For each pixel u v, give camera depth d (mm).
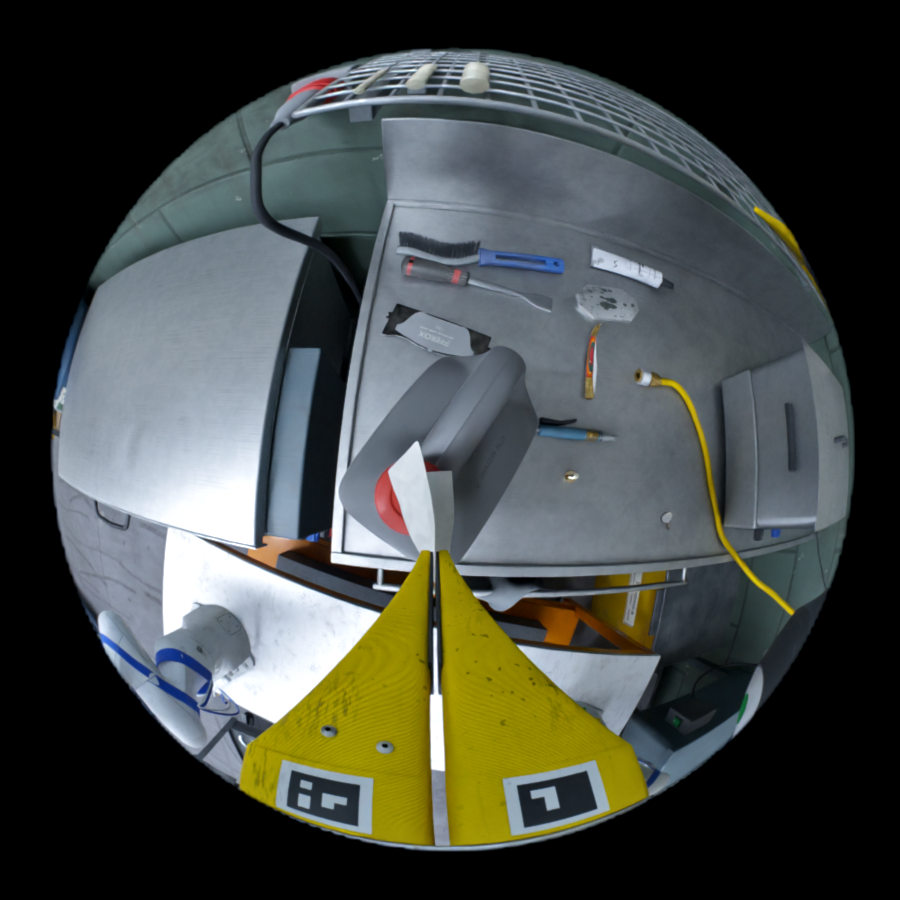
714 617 833
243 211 527
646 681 636
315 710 58
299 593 612
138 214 342
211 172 366
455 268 531
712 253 499
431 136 374
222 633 523
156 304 463
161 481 432
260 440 455
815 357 297
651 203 435
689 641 818
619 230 537
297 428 492
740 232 391
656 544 504
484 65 119
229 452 449
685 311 563
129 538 1197
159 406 445
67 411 410
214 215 510
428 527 152
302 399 498
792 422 337
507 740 53
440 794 1159
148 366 450
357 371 488
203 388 455
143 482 428
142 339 454
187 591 586
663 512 511
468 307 524
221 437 450
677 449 525
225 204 486
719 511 520
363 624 615
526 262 543
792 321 566
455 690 70
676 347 549
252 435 454
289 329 498
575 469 507
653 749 499
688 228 460
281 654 591
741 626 854
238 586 602
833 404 295
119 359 444
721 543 514
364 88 118
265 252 489
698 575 844
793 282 412
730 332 572
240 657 540
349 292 923
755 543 521
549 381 520
